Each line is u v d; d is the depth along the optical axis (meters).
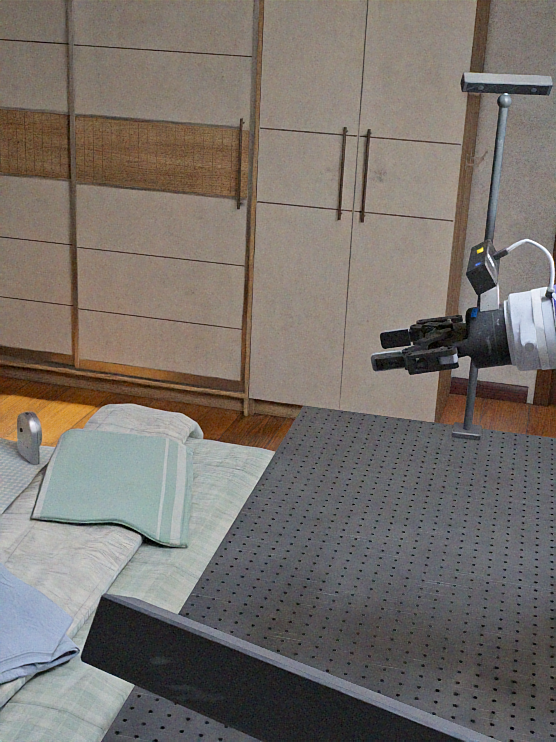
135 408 2.920
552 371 4.893
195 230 4.474
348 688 0.383
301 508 1.925
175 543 2.351
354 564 1.747
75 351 4.798
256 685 0.393
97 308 4.706
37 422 2.854
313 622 1.583
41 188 4.628
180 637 0.410
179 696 0.404
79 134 4.474
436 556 1.785
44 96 4.493
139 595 2.163
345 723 0.375
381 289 4.331
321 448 2.178
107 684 1.895
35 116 4.531
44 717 1.792
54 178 4.595
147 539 2.389
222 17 4.170
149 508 2.426
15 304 4.841
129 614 0.422
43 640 1.885
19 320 4.861
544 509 1.966
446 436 2.266
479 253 1.280
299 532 1.840
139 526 2.335
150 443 2.700
